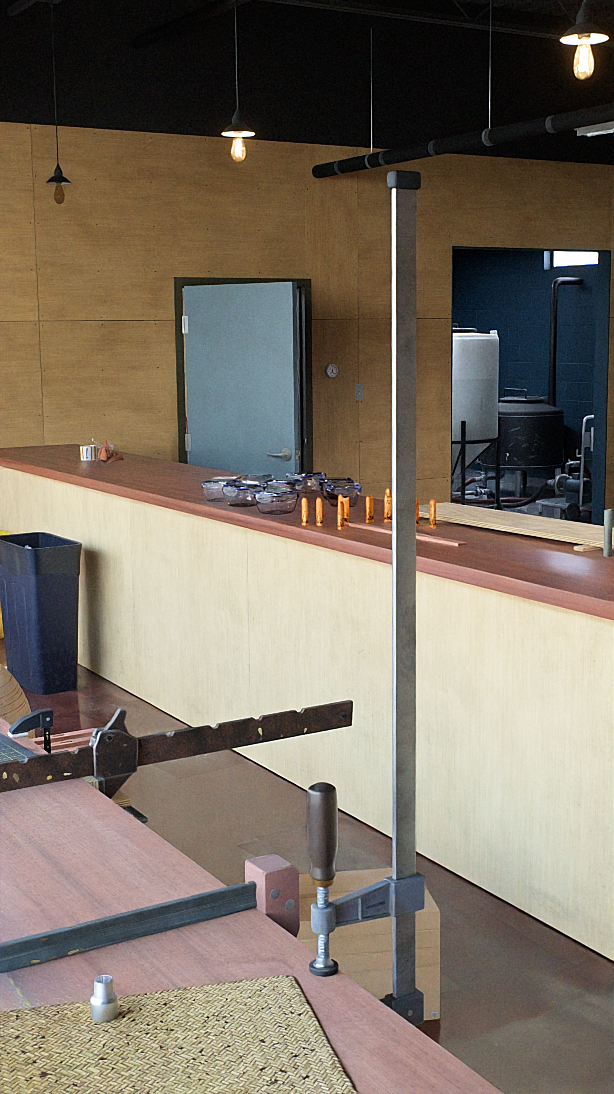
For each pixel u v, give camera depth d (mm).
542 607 4027
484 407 12190
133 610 6724
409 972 1661
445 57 9988
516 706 4177
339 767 5135
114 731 2306
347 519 5088
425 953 3556
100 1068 1386
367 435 10068
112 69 8689
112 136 8744
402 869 1634
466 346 12018
